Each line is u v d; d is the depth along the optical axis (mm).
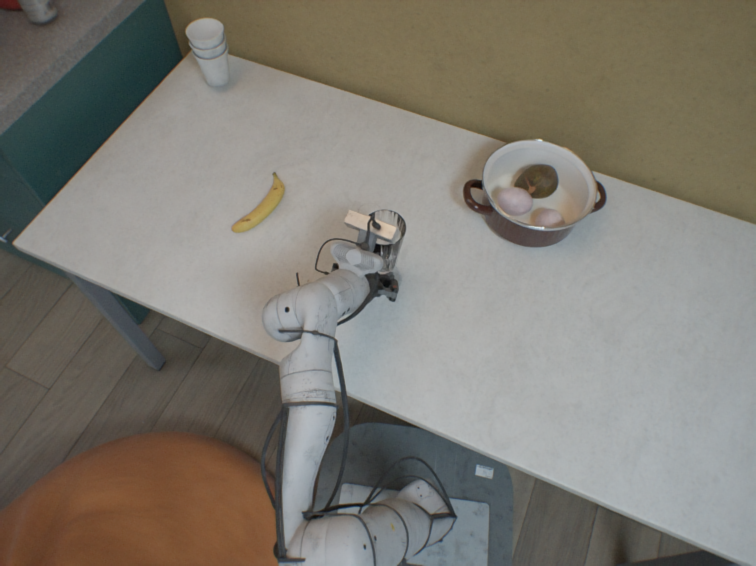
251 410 1741
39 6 1225
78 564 1169
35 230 1182
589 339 1070
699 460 956
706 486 934
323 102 1388
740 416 996
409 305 1102
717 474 944
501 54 1166
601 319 1092
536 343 1064
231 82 1421
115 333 1867
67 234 1178
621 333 1077
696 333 1079
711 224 1213
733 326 1087
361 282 912
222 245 1169
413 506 873
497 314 1095
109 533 1253
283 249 1165
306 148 1309
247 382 1787
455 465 1374
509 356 1050
